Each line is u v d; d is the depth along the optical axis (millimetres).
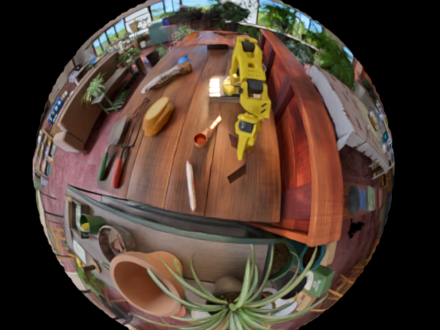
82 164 1253
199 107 491
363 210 570
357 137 469
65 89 1083
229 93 440
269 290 544
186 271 290
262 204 377
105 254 247
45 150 947
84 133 1129
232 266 294
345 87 652
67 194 351
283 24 981
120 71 1246
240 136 279
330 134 279
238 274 285
